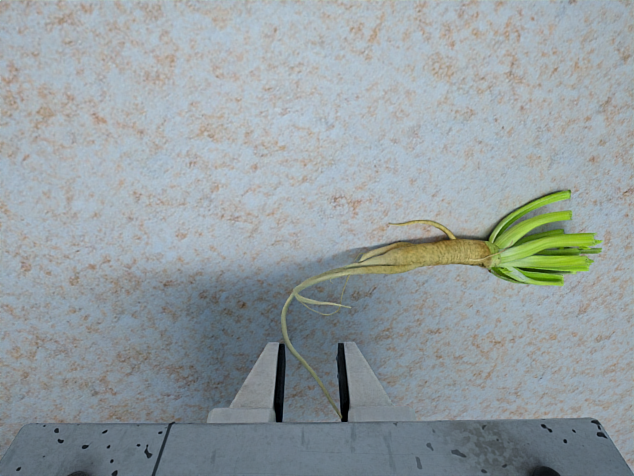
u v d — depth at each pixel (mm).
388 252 186
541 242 188
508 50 173
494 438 90
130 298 184
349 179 182
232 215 178
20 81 147
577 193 205
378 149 179
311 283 170
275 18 154
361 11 158
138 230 174
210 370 205
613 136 197
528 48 174
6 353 183
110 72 151
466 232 202
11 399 192
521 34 172
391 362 223
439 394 238
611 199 210
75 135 157
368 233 193
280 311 200
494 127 185
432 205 193
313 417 228
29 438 90
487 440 90
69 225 168
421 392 235
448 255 188
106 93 153
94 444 89
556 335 237
